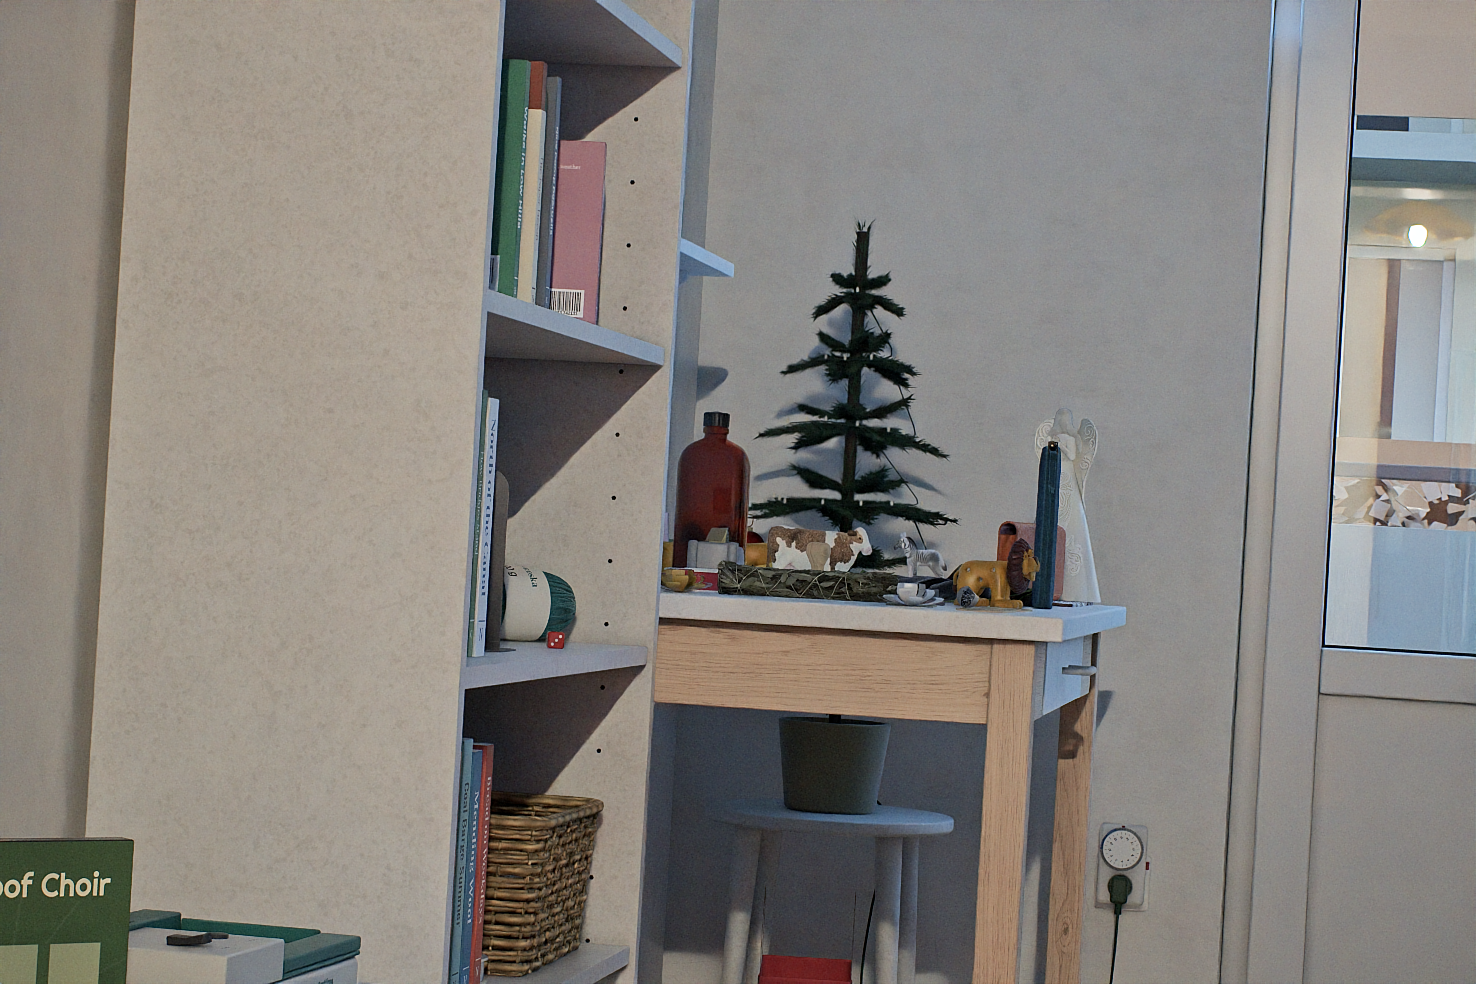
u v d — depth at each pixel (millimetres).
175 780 2731
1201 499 5199
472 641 2940
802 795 4918
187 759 2730
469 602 2710
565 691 3479
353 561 2710
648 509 3468
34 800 2675
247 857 2720
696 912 5316
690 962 5316
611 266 3480
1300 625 5266
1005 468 5250
